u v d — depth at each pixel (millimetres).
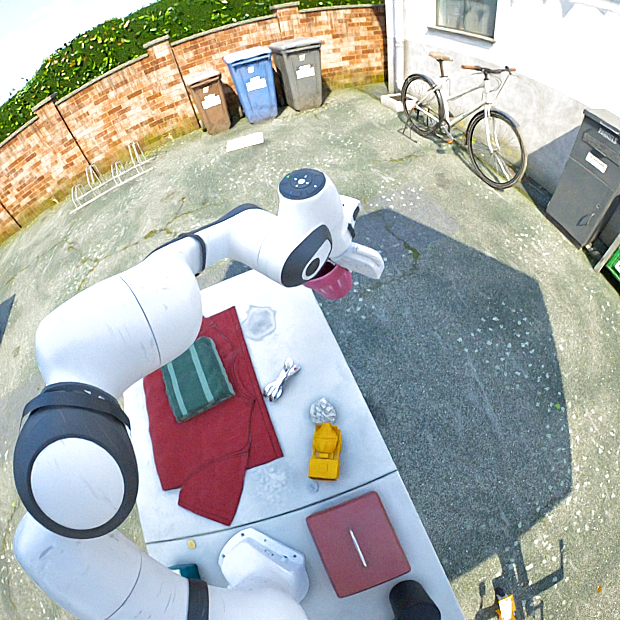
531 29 1343
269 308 924
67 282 2385
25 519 145
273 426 721
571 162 1466
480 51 1978
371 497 525
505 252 1823
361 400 728
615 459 949
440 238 1967
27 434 131
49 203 3679
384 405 1413
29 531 135
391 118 3218
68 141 3117
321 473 572
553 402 1229
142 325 242
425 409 1366
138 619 149
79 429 152
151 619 157
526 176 2313
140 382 838
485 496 1070
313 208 400
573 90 1365
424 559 486
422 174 2428
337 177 2534
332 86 4110
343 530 494
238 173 2842
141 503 627
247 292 972
